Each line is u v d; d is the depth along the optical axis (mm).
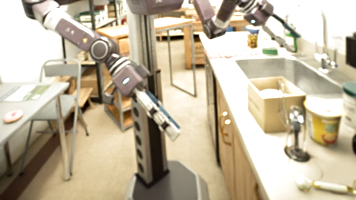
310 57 1209
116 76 519
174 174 1222
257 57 1294
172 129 467
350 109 607
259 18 719
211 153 1673
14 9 1871
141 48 1137
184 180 1176
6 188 1460
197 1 1074
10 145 1700
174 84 2929
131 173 1538
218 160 1524
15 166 1660
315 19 1194
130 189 1149
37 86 1491
